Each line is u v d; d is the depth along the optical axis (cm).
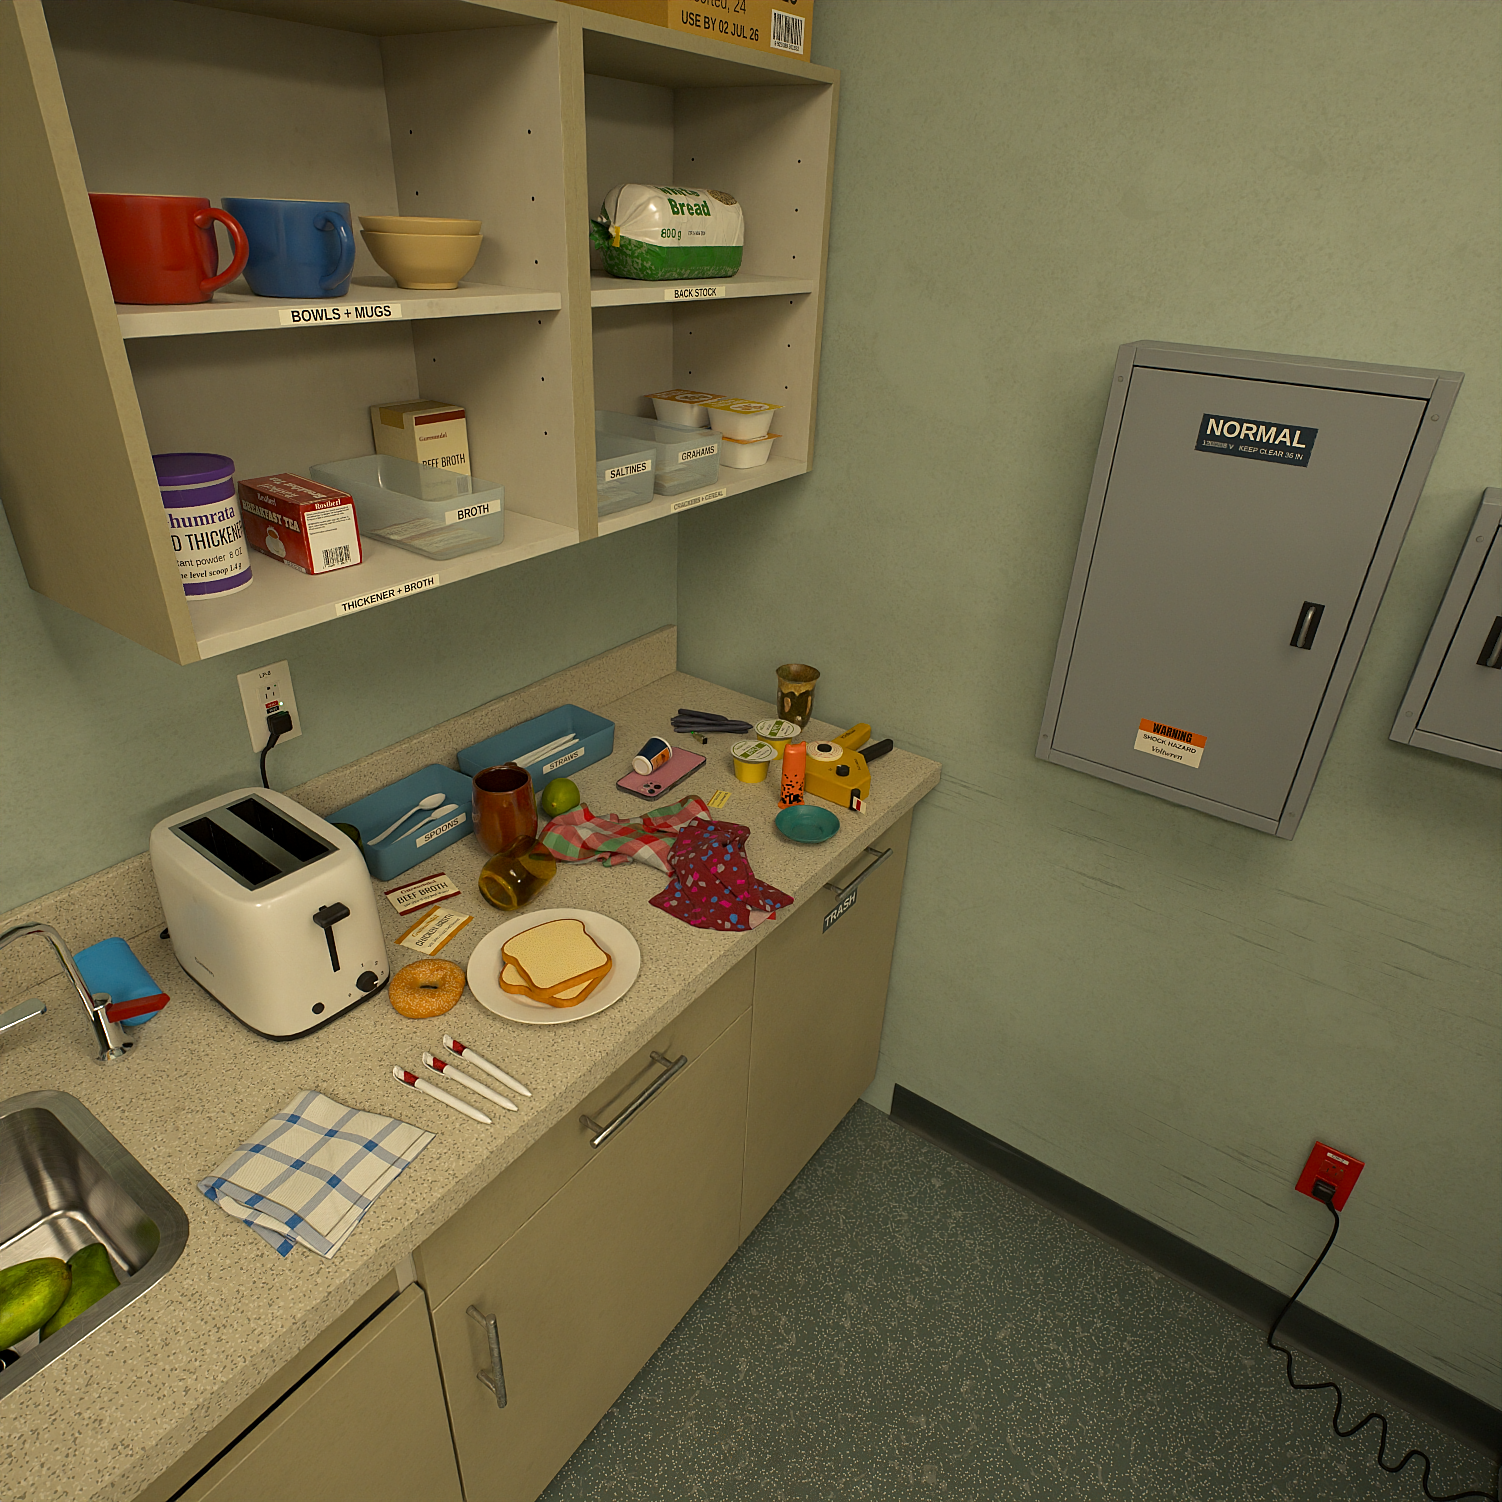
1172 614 133.7
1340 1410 167.9
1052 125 129.5
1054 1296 183.7
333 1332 97.4
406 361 131.4
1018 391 144.7
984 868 179.5
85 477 87.2
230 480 98.9
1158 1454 160.7
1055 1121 191.7
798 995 163.3
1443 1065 144.4
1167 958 164.4
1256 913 152.6
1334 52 110.6
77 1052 108.6
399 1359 104.3
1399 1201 156.2
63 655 110.5
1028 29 127.1
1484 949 135.4
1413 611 125.8
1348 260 116.6
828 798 160.5
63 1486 72.6
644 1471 155.7
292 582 105.1
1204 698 135.3
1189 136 121.3
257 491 108.0
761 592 186.3
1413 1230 156.6
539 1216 118.4
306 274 93.4
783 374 161.6
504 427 127.1
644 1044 126.2
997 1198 201.5
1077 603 140.9
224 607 98.1
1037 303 138.7
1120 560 135.1
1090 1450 160.9
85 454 85.5
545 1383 133.0
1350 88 110.9
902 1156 209.6
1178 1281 186.9
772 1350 172.9
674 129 156.9
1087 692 144.9
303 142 112.3
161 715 121.6
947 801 178.9
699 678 204.1
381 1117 101.4
